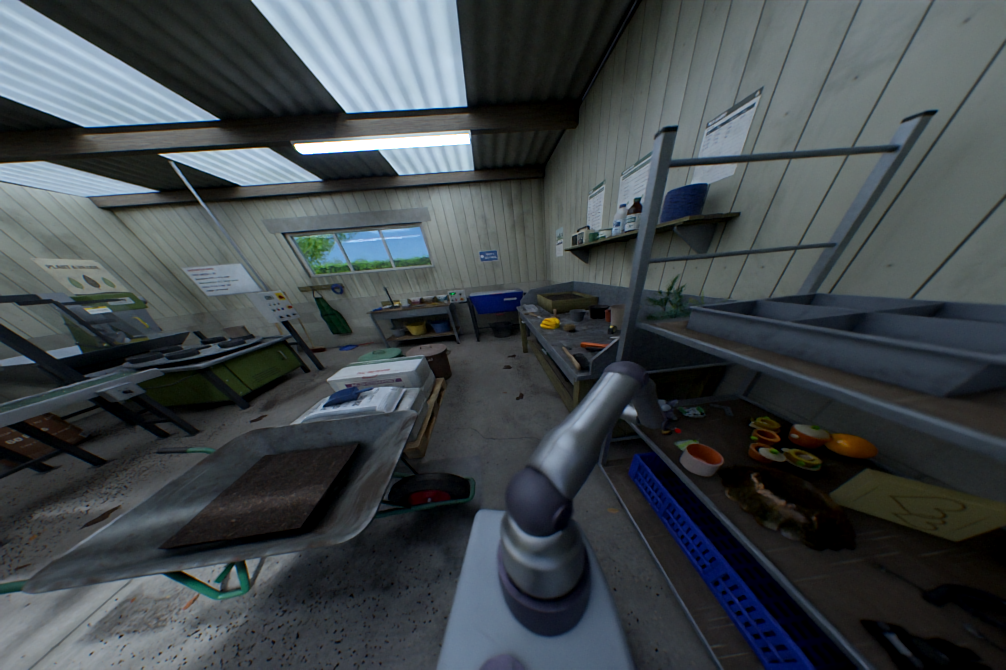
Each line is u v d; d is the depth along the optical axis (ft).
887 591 1.243
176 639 2.519
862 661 1.030
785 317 1.707
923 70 1.595
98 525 3.901
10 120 5.117
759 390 3.011
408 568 2.953
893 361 0.962
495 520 1.494
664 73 3.499
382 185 9.310
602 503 3.530
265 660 2.322
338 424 3.600
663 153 1.464
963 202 1.546
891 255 1.855
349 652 2.325
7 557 3.520
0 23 3.392
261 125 5.660
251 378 7.601
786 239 2.469
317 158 7.600
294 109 5.470
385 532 3.397
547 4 3.782
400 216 10.212
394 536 3.333
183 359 6.458
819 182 2.162
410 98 5.556
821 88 2.049
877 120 1.805
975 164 1.488
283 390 8.422
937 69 1.549
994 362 0.756
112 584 3.064
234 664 2.314
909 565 1.333
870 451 1.881
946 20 1.493
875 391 0.944
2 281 6.834
